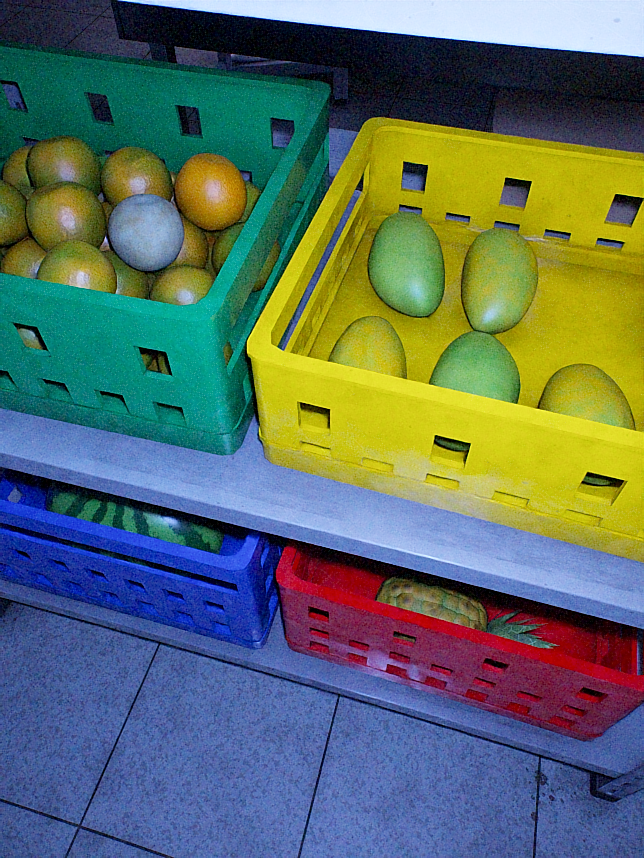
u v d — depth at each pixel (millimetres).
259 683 1029
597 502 497
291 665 916
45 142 684
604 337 679
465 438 487
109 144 800
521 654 703
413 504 573
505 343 676
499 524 560
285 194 592
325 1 240
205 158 659
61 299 489
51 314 509
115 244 624
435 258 668
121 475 595
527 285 653
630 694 700
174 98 731
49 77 753
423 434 498
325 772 953
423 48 824
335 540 565
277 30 856
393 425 501
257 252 546
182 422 587
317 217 593
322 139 683
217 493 582
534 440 465
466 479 526
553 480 492
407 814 922
